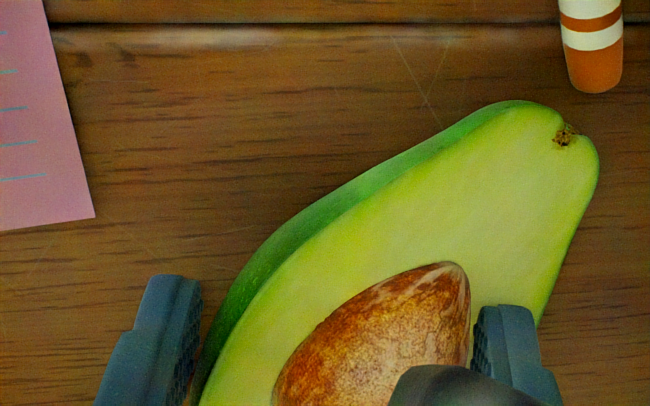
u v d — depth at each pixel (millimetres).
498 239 212
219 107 207
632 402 299
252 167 219
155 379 183
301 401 199
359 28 204
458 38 207
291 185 224
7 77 192
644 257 259
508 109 199
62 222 219
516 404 81
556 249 219
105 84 199
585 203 217
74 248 225
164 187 218
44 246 223
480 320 209
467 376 81
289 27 202
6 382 248
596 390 292
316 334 202
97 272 230
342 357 197
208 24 199
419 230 203
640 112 227
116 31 195
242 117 210
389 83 211
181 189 219
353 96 211
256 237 232
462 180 202
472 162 201
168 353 190
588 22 195
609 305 269
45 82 194
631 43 215
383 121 217
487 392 81
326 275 199
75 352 246
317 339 201
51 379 250
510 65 213
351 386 195
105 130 206
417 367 93
